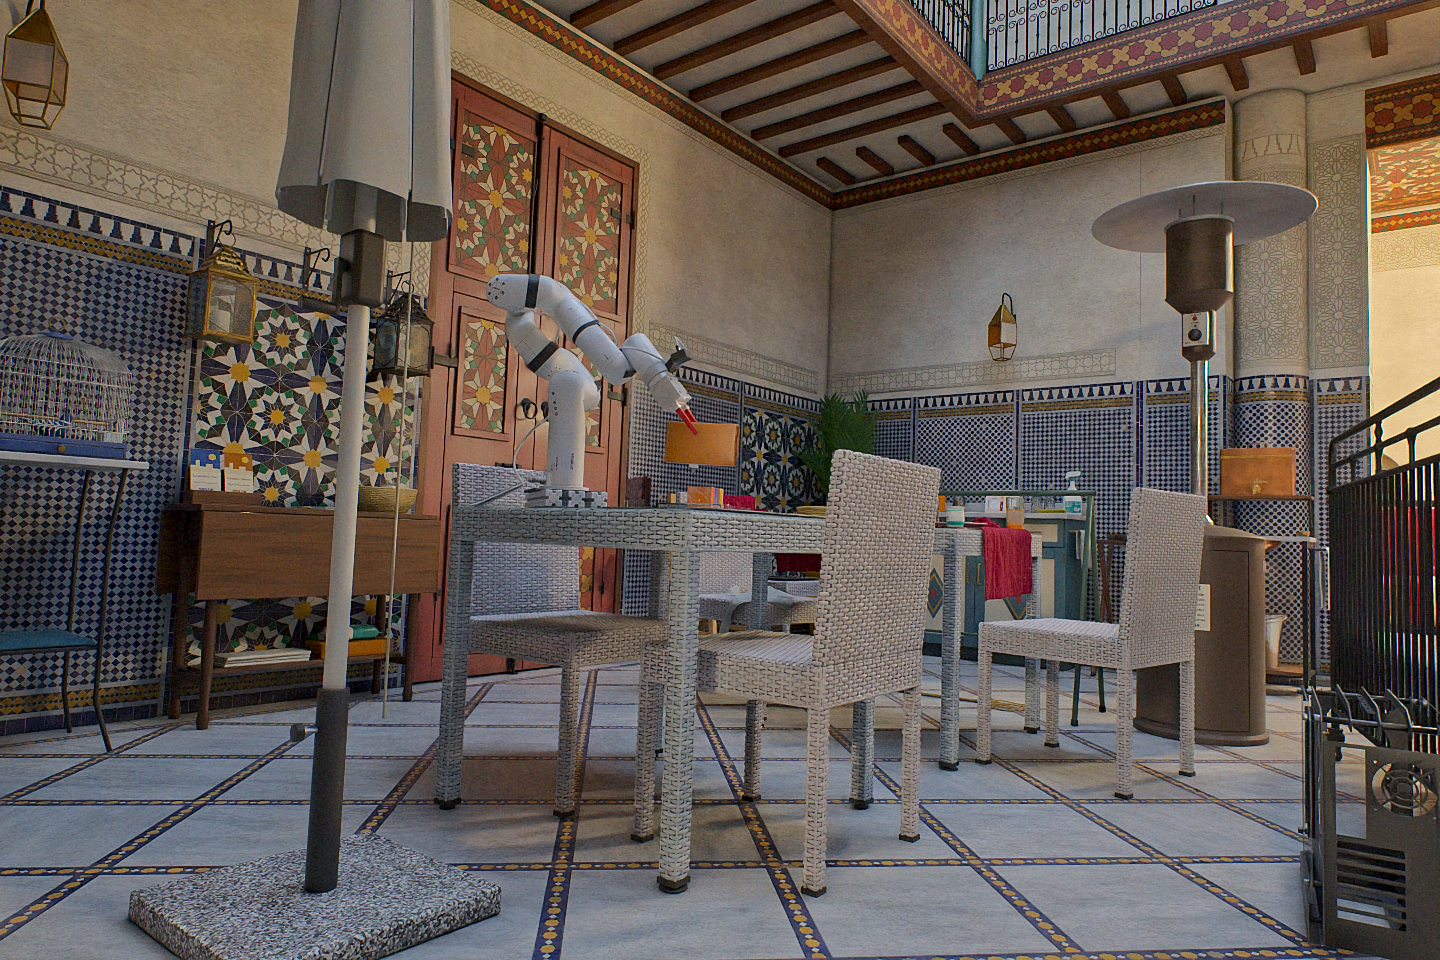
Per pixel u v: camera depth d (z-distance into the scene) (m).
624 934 1.566
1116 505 5.368
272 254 3.470
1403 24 4.529
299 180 1.544
